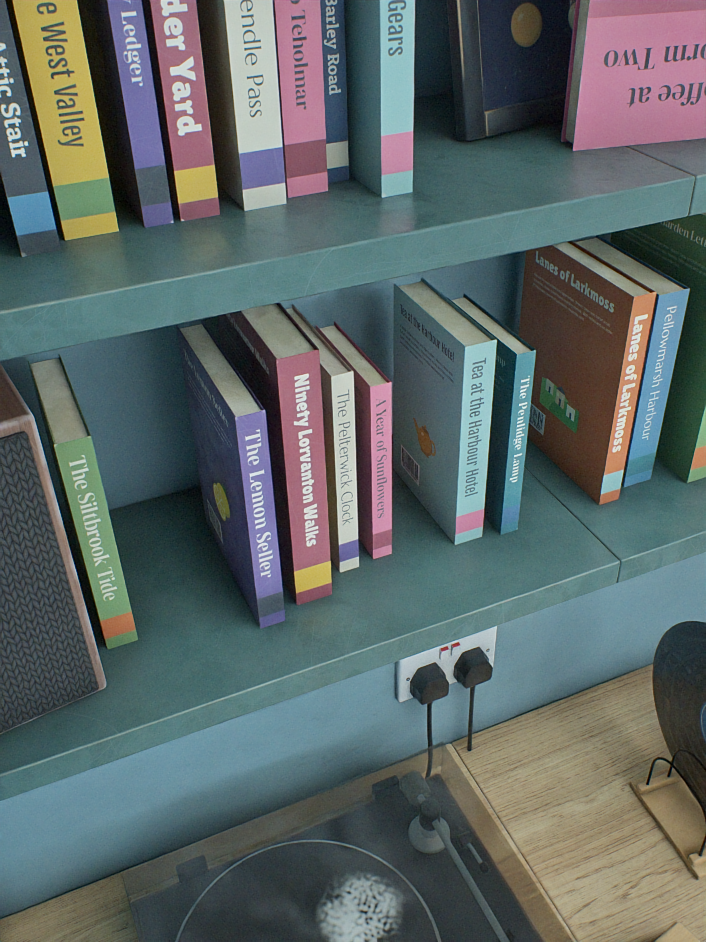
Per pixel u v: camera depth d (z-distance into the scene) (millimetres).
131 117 522
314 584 769
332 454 737
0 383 590
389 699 1232
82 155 524
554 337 870
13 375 776
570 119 658
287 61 548
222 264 512
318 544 746
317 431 683
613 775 1290
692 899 1143
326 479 770
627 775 1290
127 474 875
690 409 865
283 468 696
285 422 667
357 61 572
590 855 1194
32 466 569
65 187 530
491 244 571
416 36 759
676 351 819
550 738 1344
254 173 568
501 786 1281
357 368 743
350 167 625
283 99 559
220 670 718
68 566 629
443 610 765
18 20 476
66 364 790
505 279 931
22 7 474
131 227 560
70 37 490
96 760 676
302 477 701
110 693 702
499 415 784
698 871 1162
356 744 1256
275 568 724
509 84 683
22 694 656
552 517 859
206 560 823
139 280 497
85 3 552
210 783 1175
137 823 1159
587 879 1168
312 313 862
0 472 560
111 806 1122
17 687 650
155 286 497
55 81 498
